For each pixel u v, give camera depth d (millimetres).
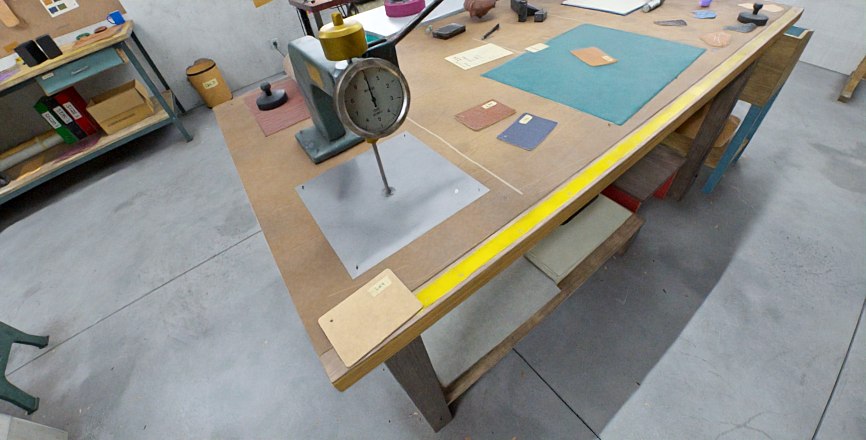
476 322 963
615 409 942
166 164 2337
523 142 541
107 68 1977
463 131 588
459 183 490
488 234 415
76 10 2162
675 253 1291
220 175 2124
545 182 469
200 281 1501
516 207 442
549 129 558
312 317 362
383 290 373
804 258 1177
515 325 940
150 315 1392
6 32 1963
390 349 344
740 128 1238
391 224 448
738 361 971
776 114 1858
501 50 834
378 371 1121
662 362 1013
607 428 910
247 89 3159
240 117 756
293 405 1068
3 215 2194
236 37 2956
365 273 396
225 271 1527
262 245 1620
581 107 597
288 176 559
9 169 2186
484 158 526
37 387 1178
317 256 425
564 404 974
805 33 973
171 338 1298
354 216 468
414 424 990
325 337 343
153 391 1140
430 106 669
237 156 631
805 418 821
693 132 1536
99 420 1072
